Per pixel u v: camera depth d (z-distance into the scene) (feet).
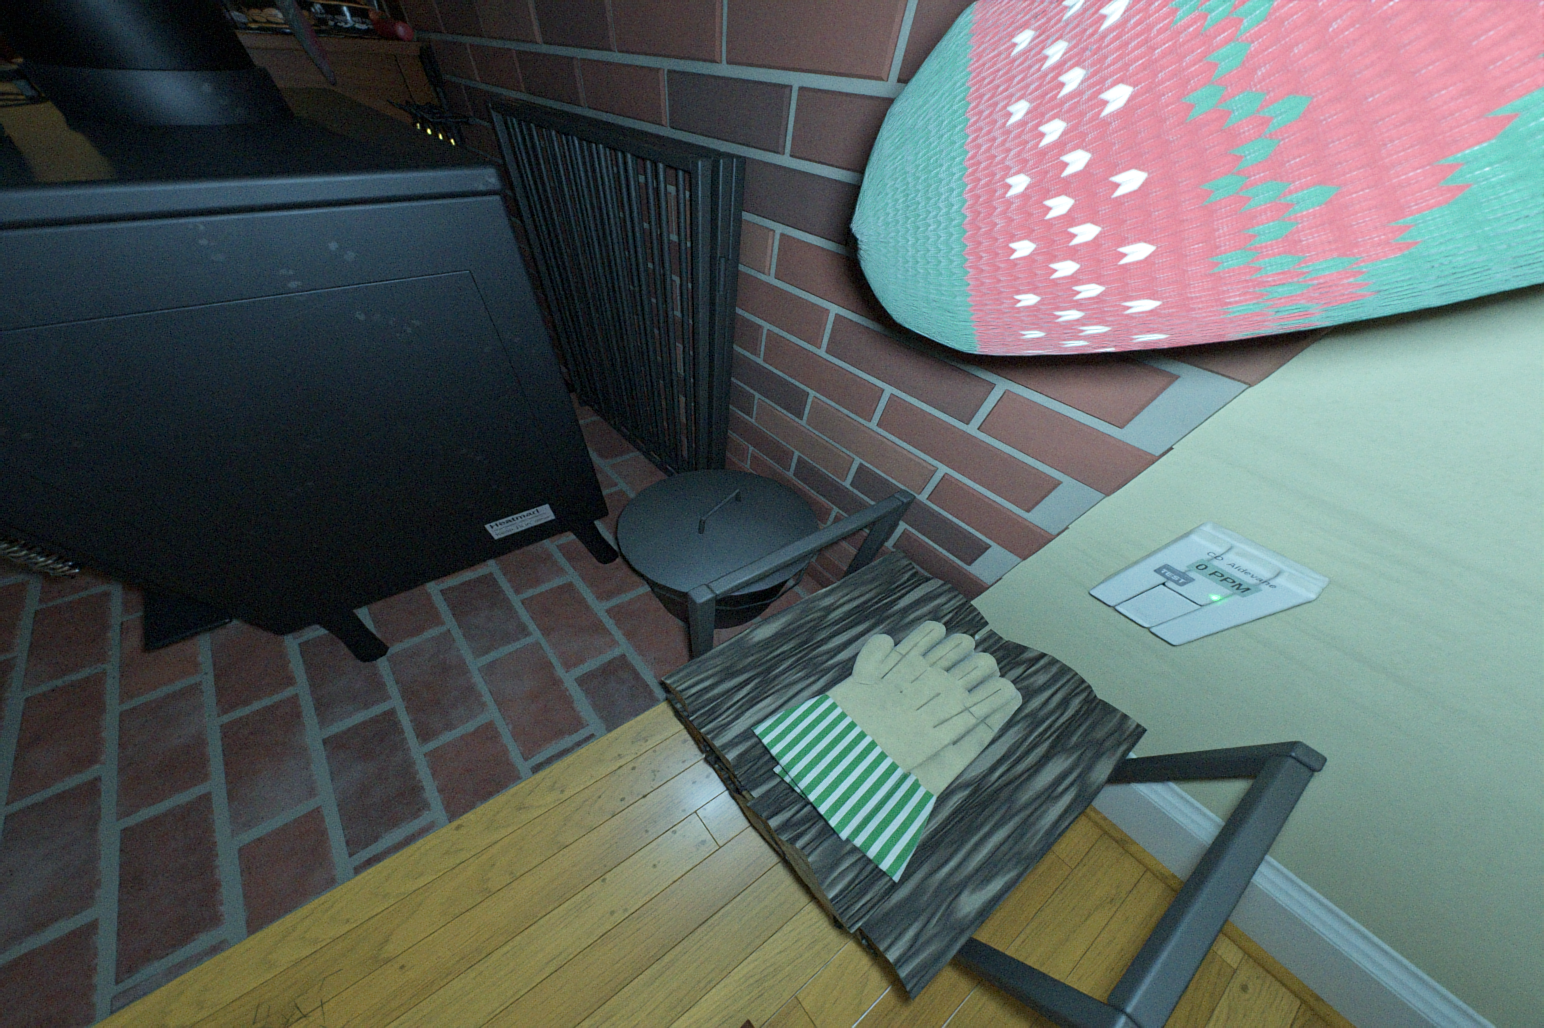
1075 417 1.262
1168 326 0.456
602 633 2.705
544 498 2.306
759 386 2.293
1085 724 1.590
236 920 1.783
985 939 1.842
